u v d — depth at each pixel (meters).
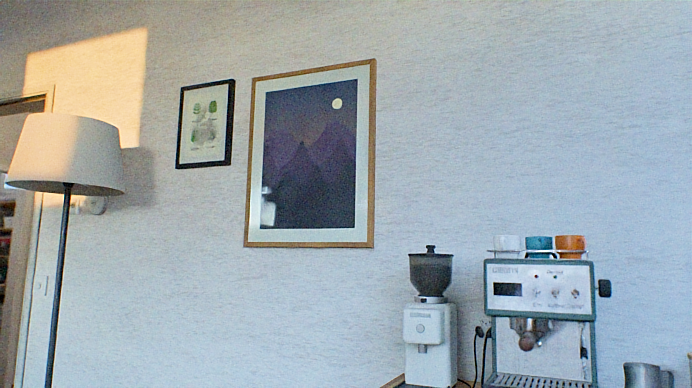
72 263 2.171
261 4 1.934
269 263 1.757
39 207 2.295
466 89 1.549
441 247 1.513
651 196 1.303
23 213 4.641
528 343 0.983
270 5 1.915
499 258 1.131
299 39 1.837
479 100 1.527
